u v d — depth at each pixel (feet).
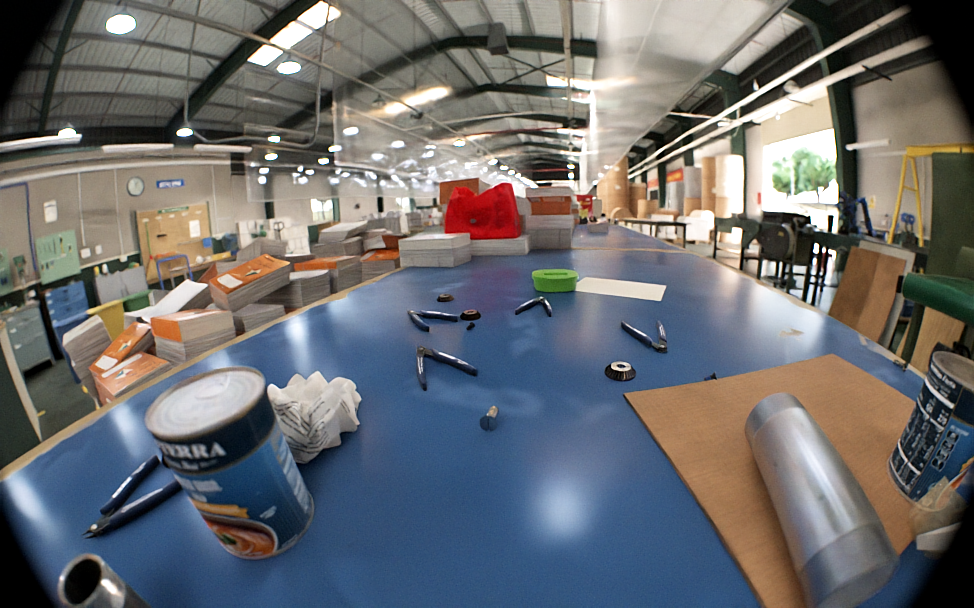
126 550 0.367
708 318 1.833
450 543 0.607
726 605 0.350
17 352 4.151
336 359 1.565
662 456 0.803
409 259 4.227
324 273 3.730
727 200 29.819
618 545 0.559
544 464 0.841
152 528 0.469
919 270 8.100
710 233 32.119
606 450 0.867
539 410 1.098
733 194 29.229
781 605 0.288
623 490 0.711
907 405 0.585
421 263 4.174
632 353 1.466
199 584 0.384
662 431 0.890
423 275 3.616
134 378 1.535
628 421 0.984
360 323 2.104
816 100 14.927
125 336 2.134
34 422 2.535
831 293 10.470
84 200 8.003
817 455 0.426
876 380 0.809
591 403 1.110
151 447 0.769
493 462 0.864
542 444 0.925
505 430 1.003
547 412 1.082
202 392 0.549
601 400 1.121
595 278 3.061
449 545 0.602
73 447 0.605
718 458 0.728
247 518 0.478
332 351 1.664
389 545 0.595
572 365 1.402
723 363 1.265
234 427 0.468
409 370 1.436
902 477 0.338
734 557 0.439
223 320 2.355
